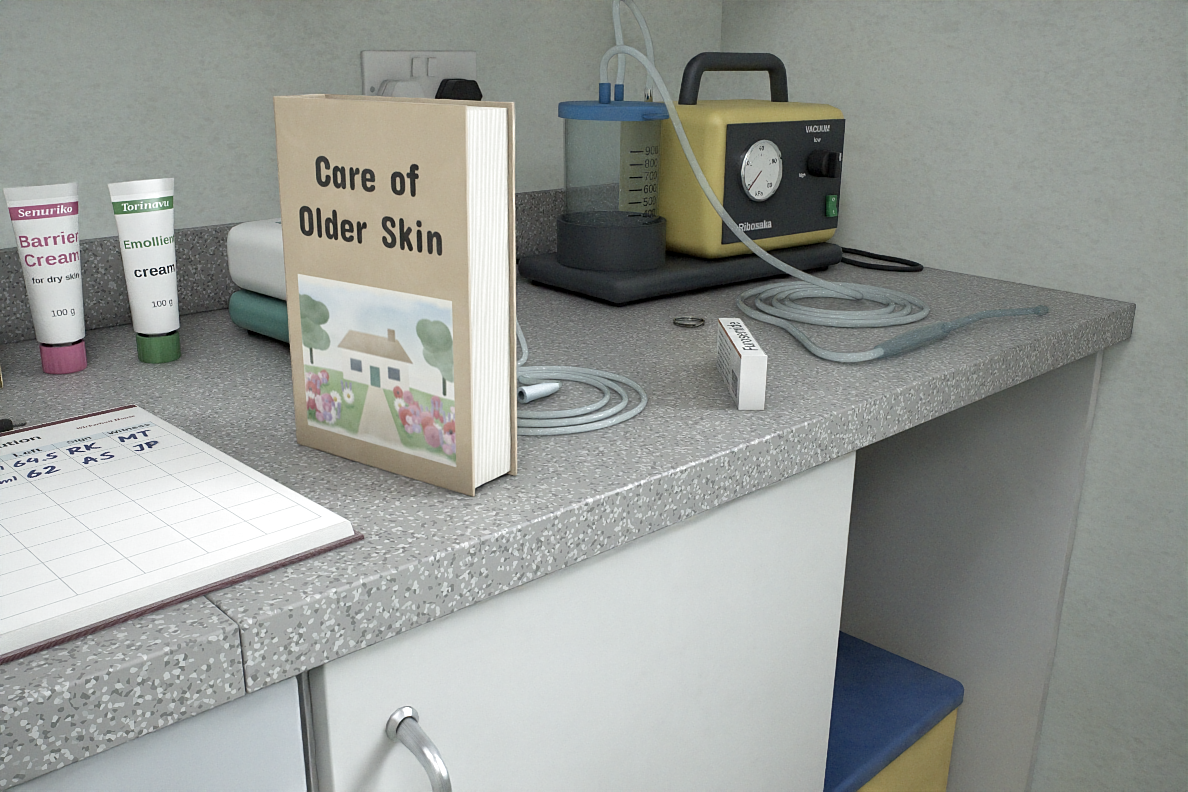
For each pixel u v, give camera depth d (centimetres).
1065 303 114.9
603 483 66.1
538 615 66.4
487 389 63.6
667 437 74.0
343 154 62.9
